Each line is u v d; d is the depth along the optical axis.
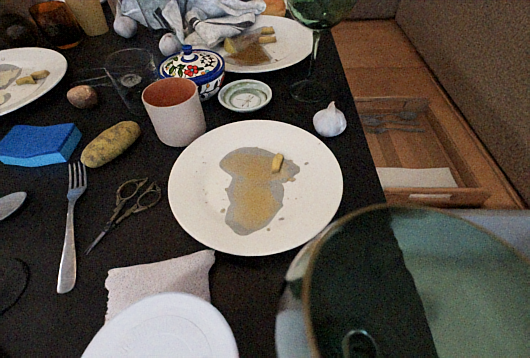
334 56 0.595
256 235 0.310
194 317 0.197
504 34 0.729
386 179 0.738
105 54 0.634
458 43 0.908
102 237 0.328
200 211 0.333
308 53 0.553
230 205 0.347
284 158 0.396
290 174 0.377
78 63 0.611
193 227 0.312
